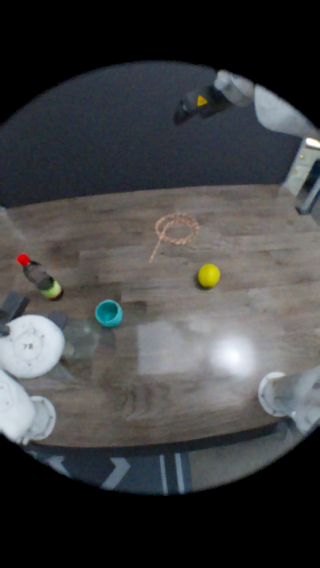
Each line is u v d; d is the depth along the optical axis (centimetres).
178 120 35.3
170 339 61.3
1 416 16.4
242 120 78.2
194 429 47.4
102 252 82.3
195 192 104.4
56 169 90.1
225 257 78.9
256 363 56.1
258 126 80.3
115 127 77.7
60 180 95.3
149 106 71.9
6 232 92.5
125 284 73.1
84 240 86.6
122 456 44.4
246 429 46.6
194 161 94.6
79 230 90.4
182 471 92.5
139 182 102.0
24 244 86.9
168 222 91.4
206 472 91.7
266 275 73.5
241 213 93.9
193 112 30.2
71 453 44.3
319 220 202.8
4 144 74.3
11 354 19.0
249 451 96.3
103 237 87.2
